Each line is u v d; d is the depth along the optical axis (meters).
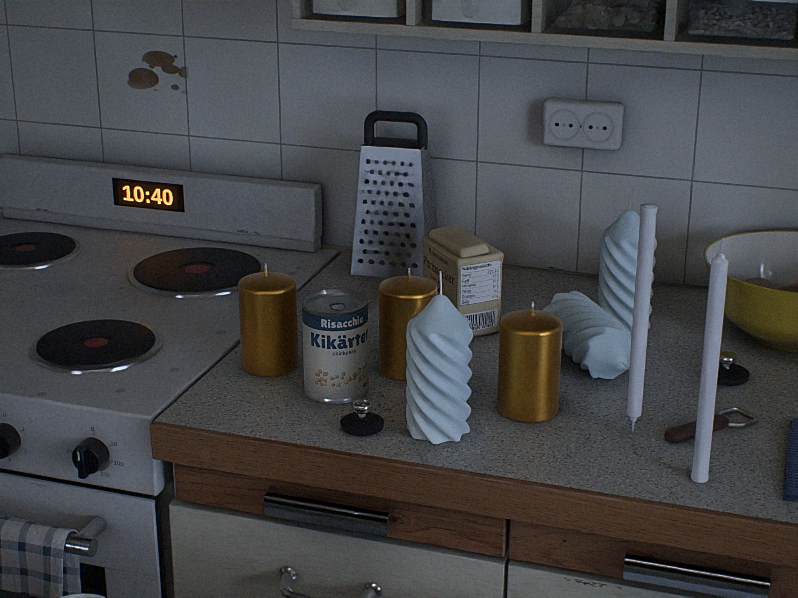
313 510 1.429
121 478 1.523
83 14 2.019
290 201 1.965
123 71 2.031
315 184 1.972
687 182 1.816
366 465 1.393
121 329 1.694
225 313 1.767
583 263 1.903
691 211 1.828
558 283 1.874
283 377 1.580
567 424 1.467
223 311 1.773
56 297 1.820
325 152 1.971
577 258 1.904
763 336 1.626
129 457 1.509
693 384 1.564
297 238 1.982
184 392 1.552
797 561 1.277
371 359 1.629
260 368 1.577
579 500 1.328
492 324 1.696
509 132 1.872
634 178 1.838
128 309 1.779
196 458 1.460
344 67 1.916
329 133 1.959
